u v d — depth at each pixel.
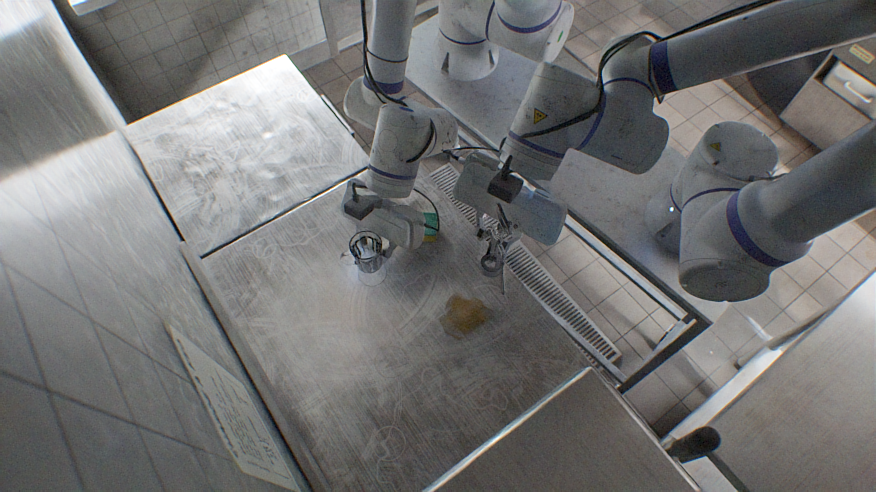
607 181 1.366
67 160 0.652
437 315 1.174
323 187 1.334
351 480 1.008
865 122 2.178
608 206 1.328
